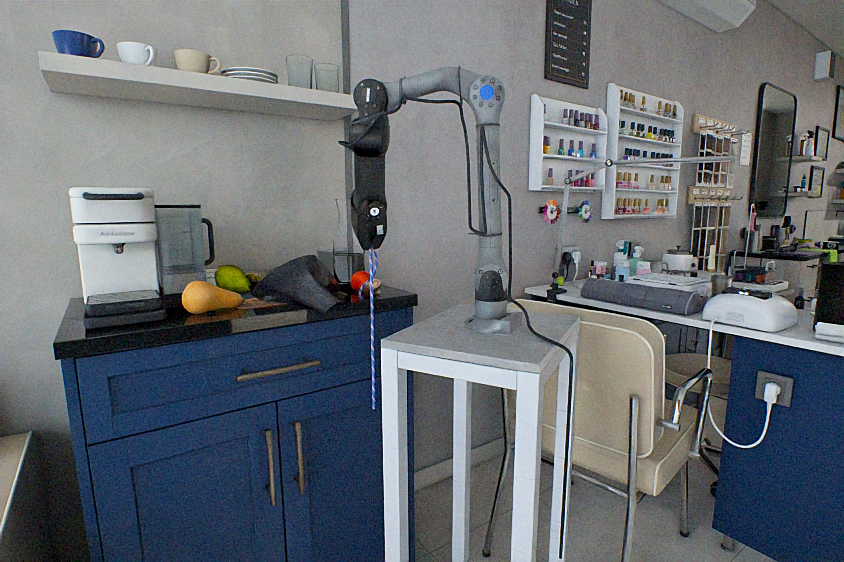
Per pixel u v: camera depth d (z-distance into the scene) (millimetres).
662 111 2483
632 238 2482
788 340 1218
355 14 1410
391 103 884
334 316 996
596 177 2181
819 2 3139
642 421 1116
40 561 919
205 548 911
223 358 888
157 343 801
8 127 979
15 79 975
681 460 1254
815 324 1259
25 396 1054
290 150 1348
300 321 951
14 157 991
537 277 2063
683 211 2782
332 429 1049
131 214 805
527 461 738
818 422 1205
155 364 813
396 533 893
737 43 2946
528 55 1861
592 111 2127
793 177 3864
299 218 1390
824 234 4582
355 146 899
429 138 1629
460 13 1639
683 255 2430
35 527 919
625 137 2230
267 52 1275
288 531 1008
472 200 1782
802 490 1247
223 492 919
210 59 1075
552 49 1919
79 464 763
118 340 765
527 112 1897
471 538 1525
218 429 892
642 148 2411
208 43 1186
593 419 1204
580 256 2147
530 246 2010
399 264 1622
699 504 1686
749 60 3081
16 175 997
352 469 1094
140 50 993
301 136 1362
